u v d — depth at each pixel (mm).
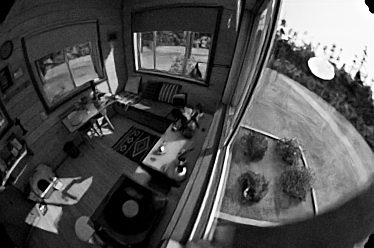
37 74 605
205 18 1176
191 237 370
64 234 482
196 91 2015
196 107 1251
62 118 1069
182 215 471
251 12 652
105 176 1330
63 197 849
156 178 685
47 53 599
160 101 2155
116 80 2120
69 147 1364
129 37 1729
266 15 281
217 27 1220
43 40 452
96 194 1093
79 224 511
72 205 837
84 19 864
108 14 1179
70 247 397
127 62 2132
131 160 1630
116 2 1144
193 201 535
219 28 1232
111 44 1602
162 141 1019
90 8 827
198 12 1146
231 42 1301
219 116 1155
